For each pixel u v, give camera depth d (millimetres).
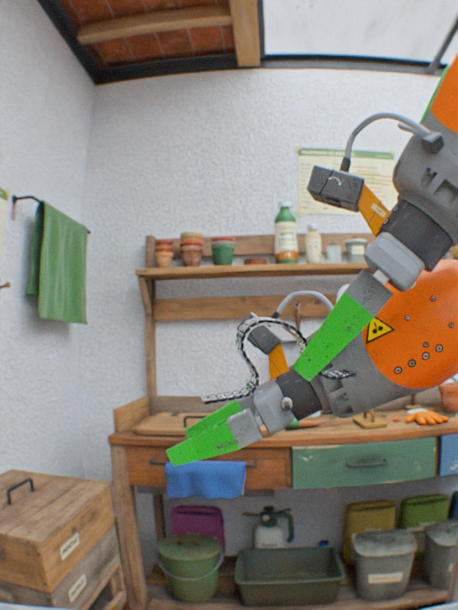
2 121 1157
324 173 339
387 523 1503
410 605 1156
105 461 1748
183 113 1866
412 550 1213
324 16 1542
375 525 1498
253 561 1472
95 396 1773
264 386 467
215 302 1737
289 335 1760
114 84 1899
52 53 1420
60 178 1621
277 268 1592
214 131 1851
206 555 1282
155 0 1444
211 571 1292
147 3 1457
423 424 1267
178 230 1817
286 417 425
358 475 1207
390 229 325
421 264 308
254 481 1233
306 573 1455
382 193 1790
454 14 1414
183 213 1823
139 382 1771
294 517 1694
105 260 1822
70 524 850
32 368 1395
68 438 1631
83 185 1857
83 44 1580
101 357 1787
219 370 1761
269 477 1232
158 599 1268
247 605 1236
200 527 1533
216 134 1848
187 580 1254
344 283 1768
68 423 1647
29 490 985
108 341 1791
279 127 1839
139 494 1729
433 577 1242
